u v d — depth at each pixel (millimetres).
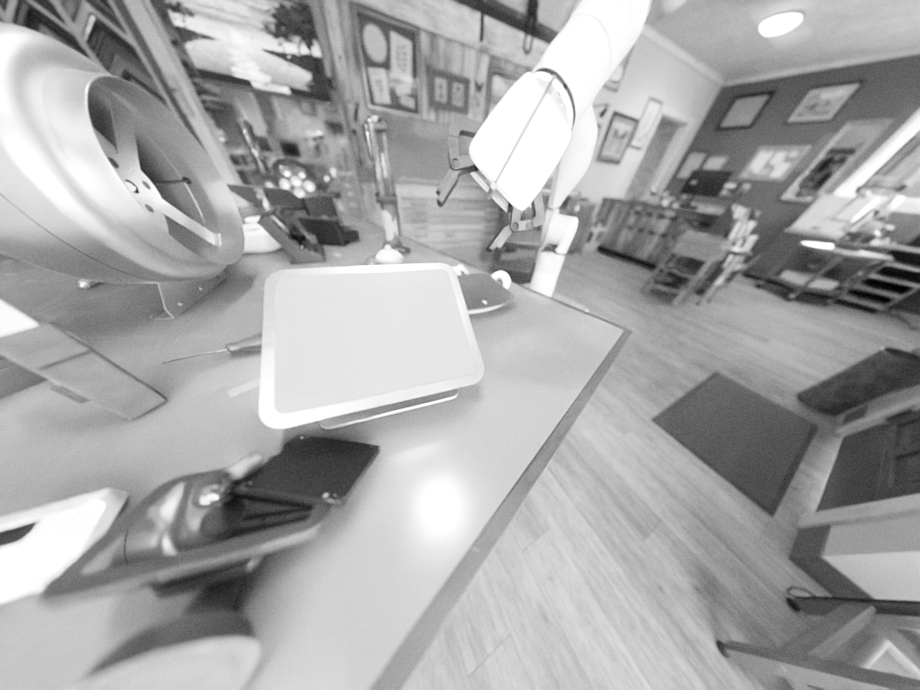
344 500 177
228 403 277
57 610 148
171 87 1531
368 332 253
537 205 289
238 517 161
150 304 427
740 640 692
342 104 1973
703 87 3692
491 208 2296
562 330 473
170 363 319
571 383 352
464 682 597
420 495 216
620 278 3293
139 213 289
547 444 268
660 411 1381
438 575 175
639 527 901
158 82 1530
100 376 220
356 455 223
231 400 280
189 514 159
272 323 232
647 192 4831
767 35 2685
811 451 1244
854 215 2920
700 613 730
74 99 244
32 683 128
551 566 789
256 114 5745
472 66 2193
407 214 1960
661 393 1503
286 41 1563
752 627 715
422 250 837
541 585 751
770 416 1413
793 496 1045
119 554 134
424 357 257
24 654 135
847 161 3106
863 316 2890
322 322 244
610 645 665
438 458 245
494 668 618
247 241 642
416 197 1909
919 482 796
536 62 2392
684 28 2709
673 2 223
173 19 1344
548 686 603
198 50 1438
